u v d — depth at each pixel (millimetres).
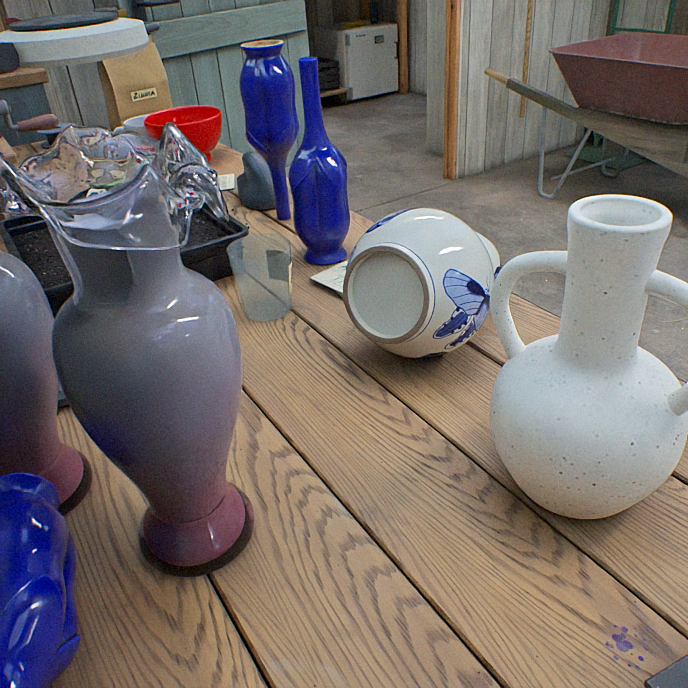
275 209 1044
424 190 3296
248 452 559
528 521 476
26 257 846
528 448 434
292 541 475
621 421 409
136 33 608
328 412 599
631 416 410
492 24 3099
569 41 3408
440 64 3495
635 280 385
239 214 1038
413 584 442
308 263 869
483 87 3235
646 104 2519
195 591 445
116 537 490
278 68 868
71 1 2154
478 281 585
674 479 501
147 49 1440
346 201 844
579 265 395
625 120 2677
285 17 2482
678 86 2351
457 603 423
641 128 2641
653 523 467
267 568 456
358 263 598
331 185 794
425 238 576
